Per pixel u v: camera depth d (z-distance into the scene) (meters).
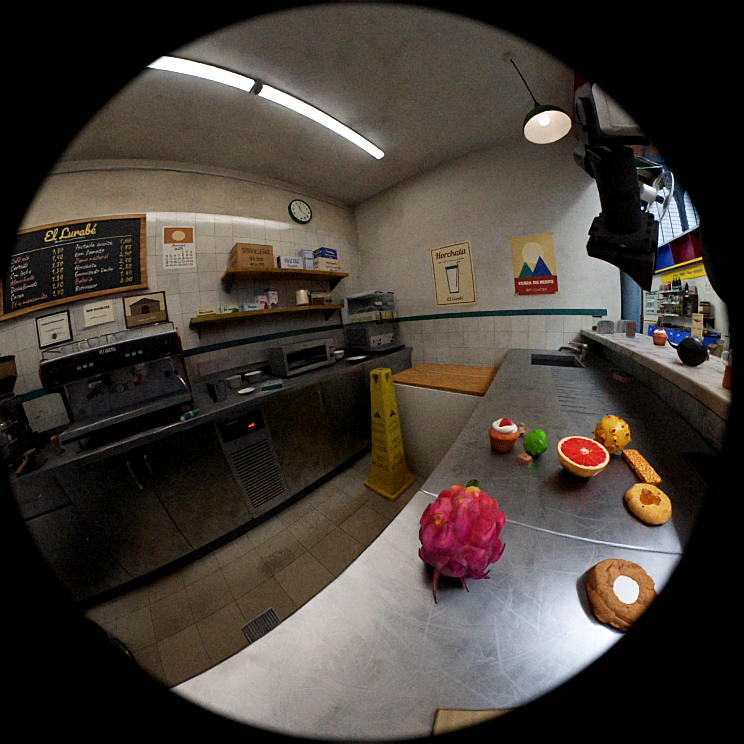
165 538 0.706
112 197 0.655
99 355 0.574
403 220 1.969
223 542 0.990
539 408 0.580
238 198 1.346
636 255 0.132
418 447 1.501
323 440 1.524
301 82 0.607
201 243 1.217
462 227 1.613
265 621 0.609
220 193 1.227
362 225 2.326
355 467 1.790
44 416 0.507
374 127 1.063
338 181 1.762
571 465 0.273
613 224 0.139
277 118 0.852
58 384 0.424
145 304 0.995
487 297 1.664
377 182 1.841
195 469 0.879
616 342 0.599
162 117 0.493
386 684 0.085
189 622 0.472
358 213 2.310
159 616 0.437
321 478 1.589
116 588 0.434
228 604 0.626
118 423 0.632
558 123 0.430
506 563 0.191
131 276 0.889
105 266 0.744
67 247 0.515
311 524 1.206
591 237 0.179
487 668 0.079
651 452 0.231
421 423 1.431
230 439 1.026
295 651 0.120
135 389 0.826
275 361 1.553
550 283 1.270
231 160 1.128
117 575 0.450
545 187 1.029
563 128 0.432
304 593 0.743
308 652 0.120
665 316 2.502
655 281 2.718
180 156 0.868
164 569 0.685
